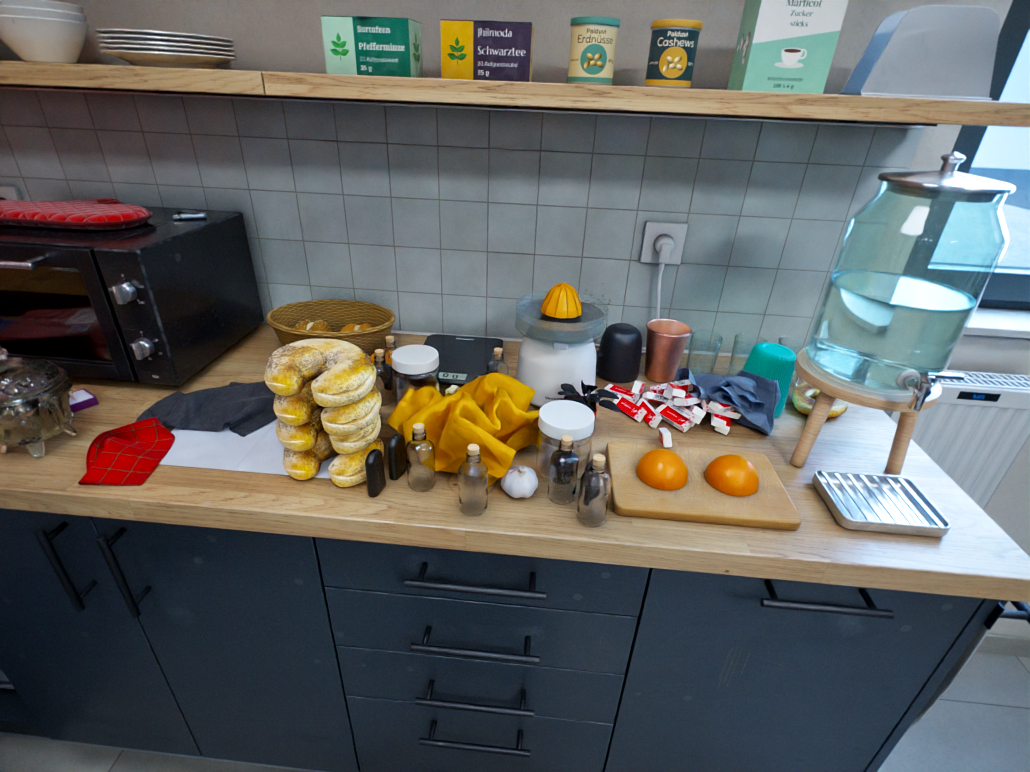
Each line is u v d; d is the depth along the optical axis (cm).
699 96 73.7
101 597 89.7
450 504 73.6
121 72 78.5
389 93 76.8
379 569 80.5
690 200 104.8
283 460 77.2
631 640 83.4
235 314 111.3
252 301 117.3
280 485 75.8
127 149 109.3
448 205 109.2
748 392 92.4
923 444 116.4
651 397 96.4
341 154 106.2
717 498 74.3
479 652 81.9
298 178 109.2
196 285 98.3
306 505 72.4
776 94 72.8
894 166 98.9
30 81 80.2
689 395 93.7
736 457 76.6
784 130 97.6
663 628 81.5
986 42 73.8
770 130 97.8
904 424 79.5
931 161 98.8
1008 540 71.4
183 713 105.6
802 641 80.2
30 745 128.3
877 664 81.3
